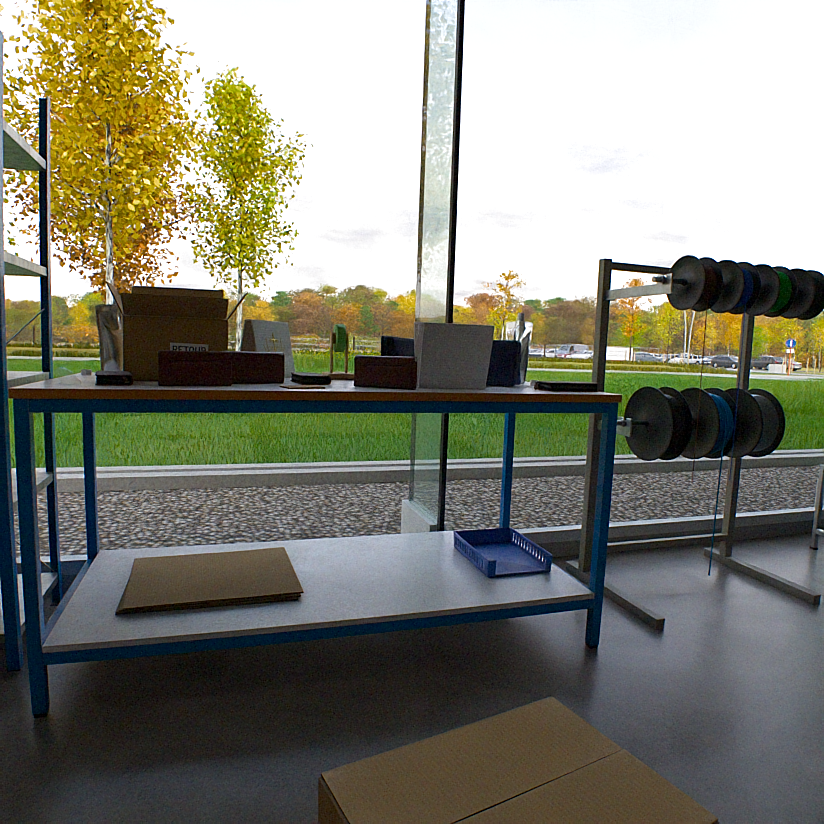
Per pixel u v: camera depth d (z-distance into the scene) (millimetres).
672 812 695
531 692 1715
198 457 5181
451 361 1838
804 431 8668
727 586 2556
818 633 2116
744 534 3238
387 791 724
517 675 1806
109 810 1202
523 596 1914
